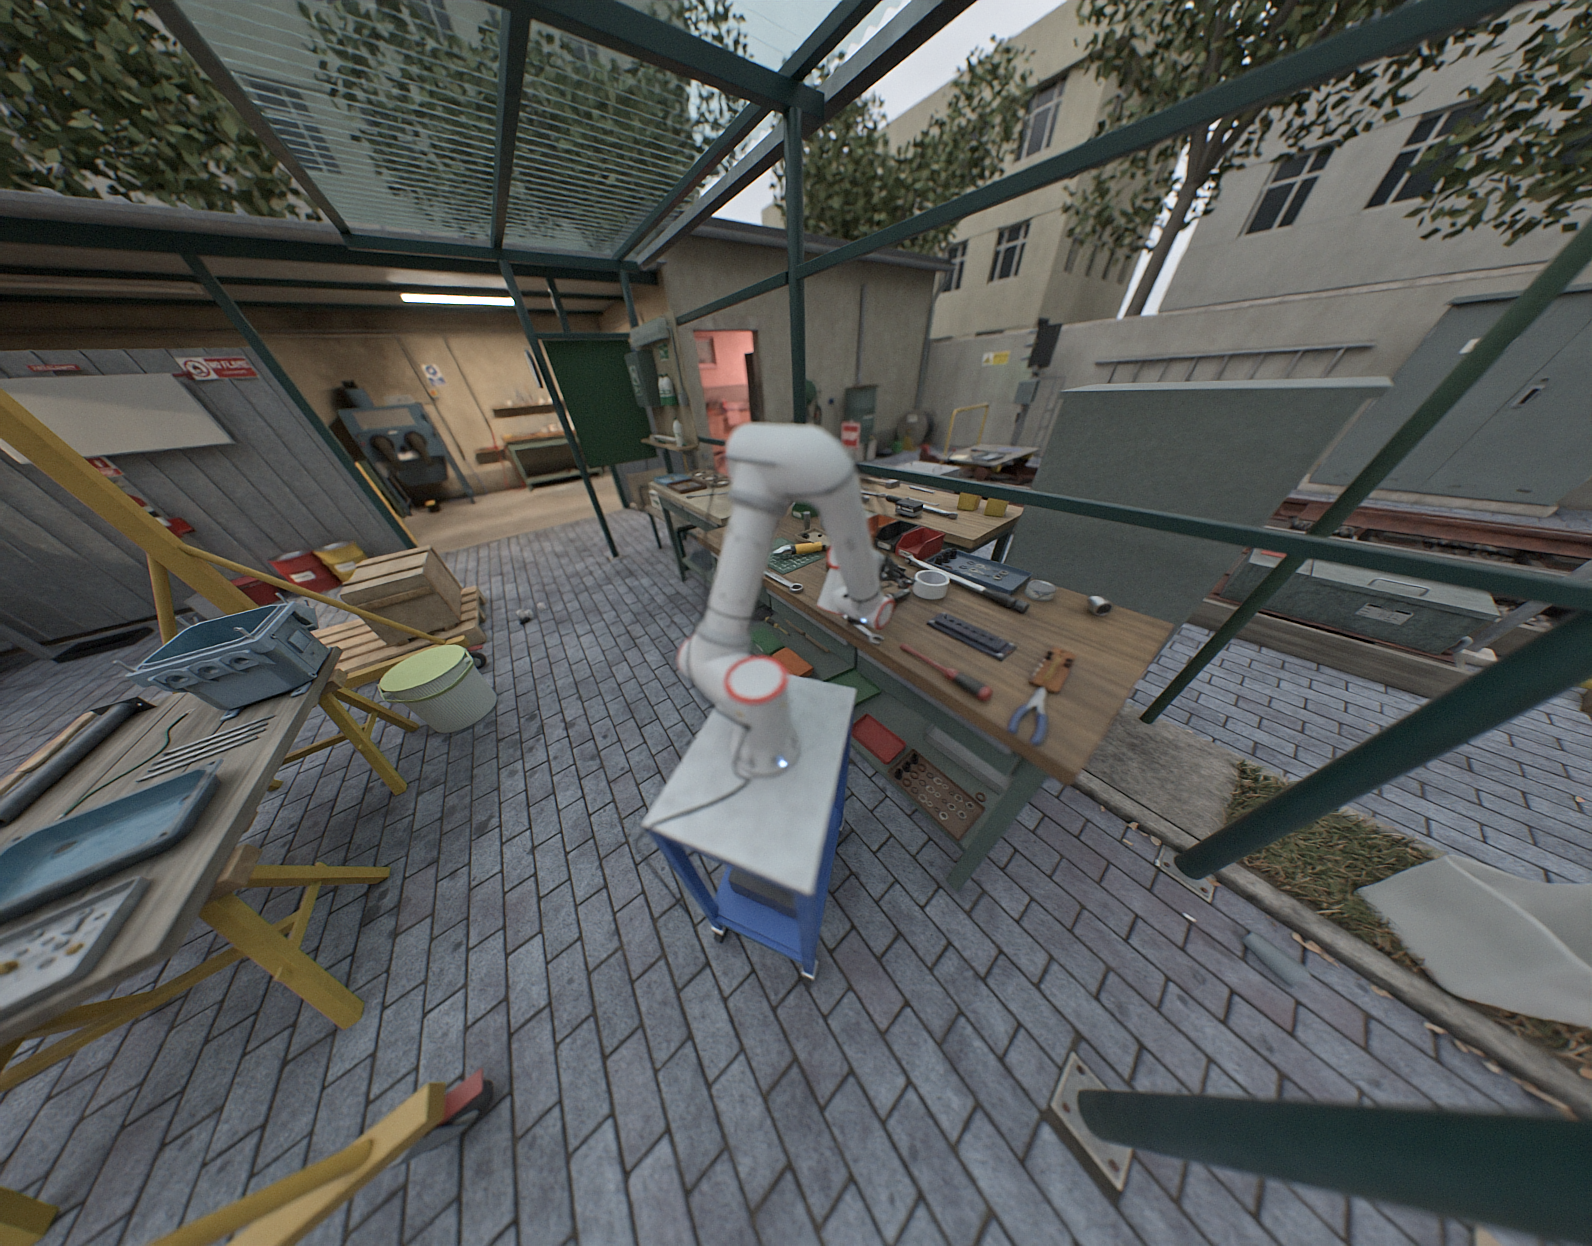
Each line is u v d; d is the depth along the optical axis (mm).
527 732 1794
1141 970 969
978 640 878
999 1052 869
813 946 762
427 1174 782
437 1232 726
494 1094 865
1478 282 3088
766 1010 952
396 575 2168
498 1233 722
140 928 709
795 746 695
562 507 5316
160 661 1064
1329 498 3678
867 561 652
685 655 697
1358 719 1553
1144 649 840
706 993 986
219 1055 948
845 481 511
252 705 1238
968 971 988
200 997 1046
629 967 1041
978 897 1128
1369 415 3420
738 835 585
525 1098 858
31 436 1126
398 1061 919
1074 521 1278
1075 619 952
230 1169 802
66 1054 804
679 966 1035
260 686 1214
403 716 1941
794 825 593
